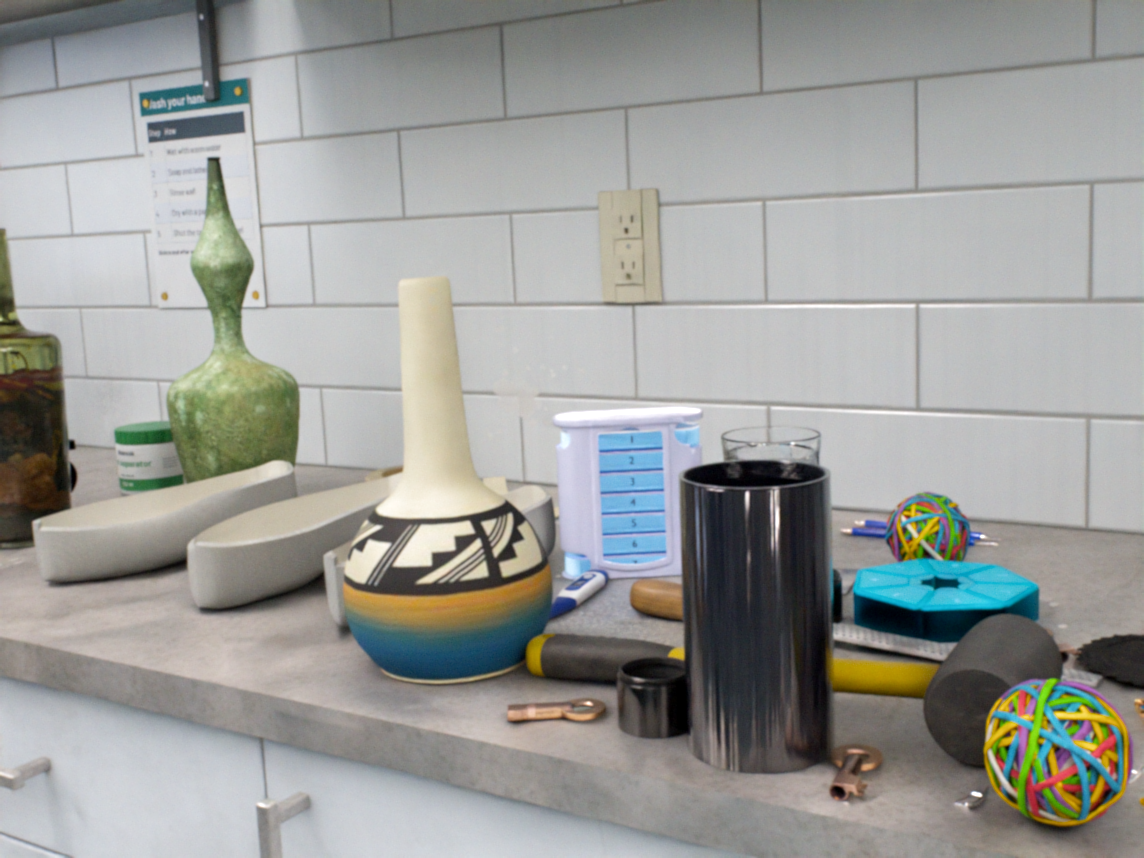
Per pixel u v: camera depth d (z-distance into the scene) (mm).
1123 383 1103
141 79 1692
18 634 970
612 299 1354
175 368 1740
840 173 1208
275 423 1340
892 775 660
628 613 954
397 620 799
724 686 667
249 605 1020
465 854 775
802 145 1224
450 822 778
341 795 825
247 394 1318
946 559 985
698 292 1305
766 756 666
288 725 812
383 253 1517
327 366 1592
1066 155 1100
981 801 624
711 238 1289
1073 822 581
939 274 1173
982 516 1185
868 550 1102
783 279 1254
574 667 804
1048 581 988
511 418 1454
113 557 1101
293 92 1554
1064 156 1101
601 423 1024
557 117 1363
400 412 1540
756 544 650
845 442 1245
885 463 1227
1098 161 1087
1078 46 1082
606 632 910
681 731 723
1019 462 1160
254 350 1655
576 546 1043
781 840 634
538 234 1398
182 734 901
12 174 1864
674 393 1338
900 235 1187
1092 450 1125
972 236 1152
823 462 1261
